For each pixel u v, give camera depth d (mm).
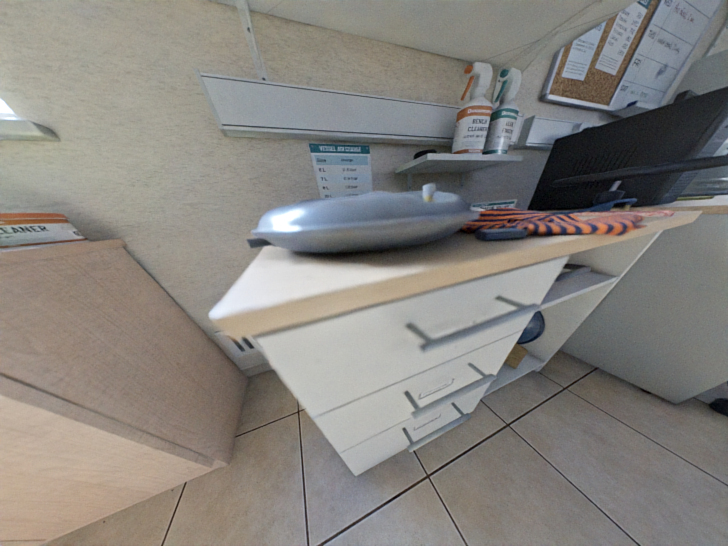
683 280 449
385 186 560
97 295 323
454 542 343
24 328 231
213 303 551
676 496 372
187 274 487
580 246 214
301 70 374
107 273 352
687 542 323
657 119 427
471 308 200
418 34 385
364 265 166
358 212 147
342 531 366
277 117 370
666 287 474
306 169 464
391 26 364
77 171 337
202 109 353
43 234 294
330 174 486
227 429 521
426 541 346
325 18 338
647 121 439
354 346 158
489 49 438
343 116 407
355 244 166
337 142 459
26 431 229
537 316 543
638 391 572
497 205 511
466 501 389
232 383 623
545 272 222
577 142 548
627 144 473
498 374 596
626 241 393
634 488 387
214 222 451
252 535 370
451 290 168
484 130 468
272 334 120
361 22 351
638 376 569
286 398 648
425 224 147
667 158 431
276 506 405
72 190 346
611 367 619
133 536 381
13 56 265
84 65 288
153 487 383
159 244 434
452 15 353
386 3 323
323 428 219
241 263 522
